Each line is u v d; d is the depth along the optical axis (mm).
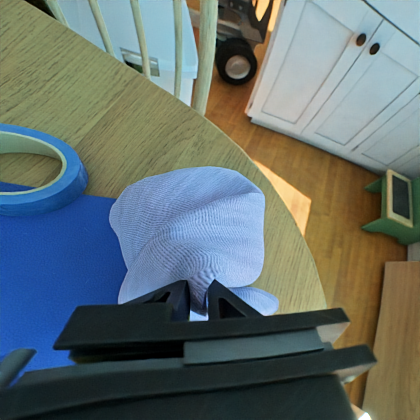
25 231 188
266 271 260
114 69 270
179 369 54
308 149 1394
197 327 66
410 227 1164
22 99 223
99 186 224
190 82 545
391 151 1235
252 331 67
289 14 731
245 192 177
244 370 56
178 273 120
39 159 211
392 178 1215
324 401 53
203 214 140
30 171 206
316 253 1186
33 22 252
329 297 1140
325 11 715
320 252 1196
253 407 51
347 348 64
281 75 927
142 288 135
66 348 57
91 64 261
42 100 229
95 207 214
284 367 57
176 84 451
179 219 134
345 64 832
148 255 126
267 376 55
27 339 168
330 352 62
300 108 1084
